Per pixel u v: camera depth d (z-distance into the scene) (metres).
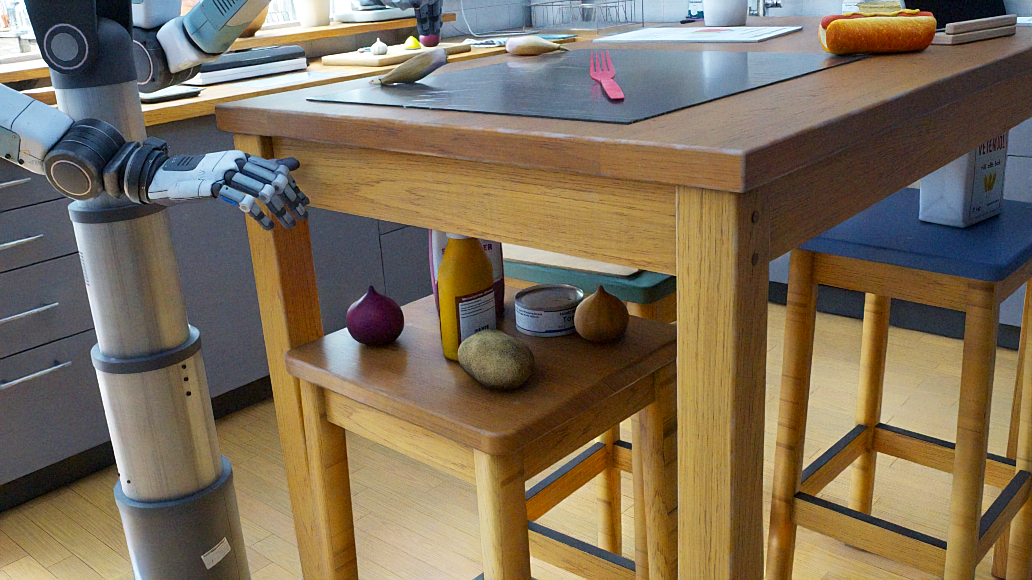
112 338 1.247
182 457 1.304
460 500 2.273
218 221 2.578
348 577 1.260
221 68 2.769
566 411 0.998
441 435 0.993
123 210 1.193
